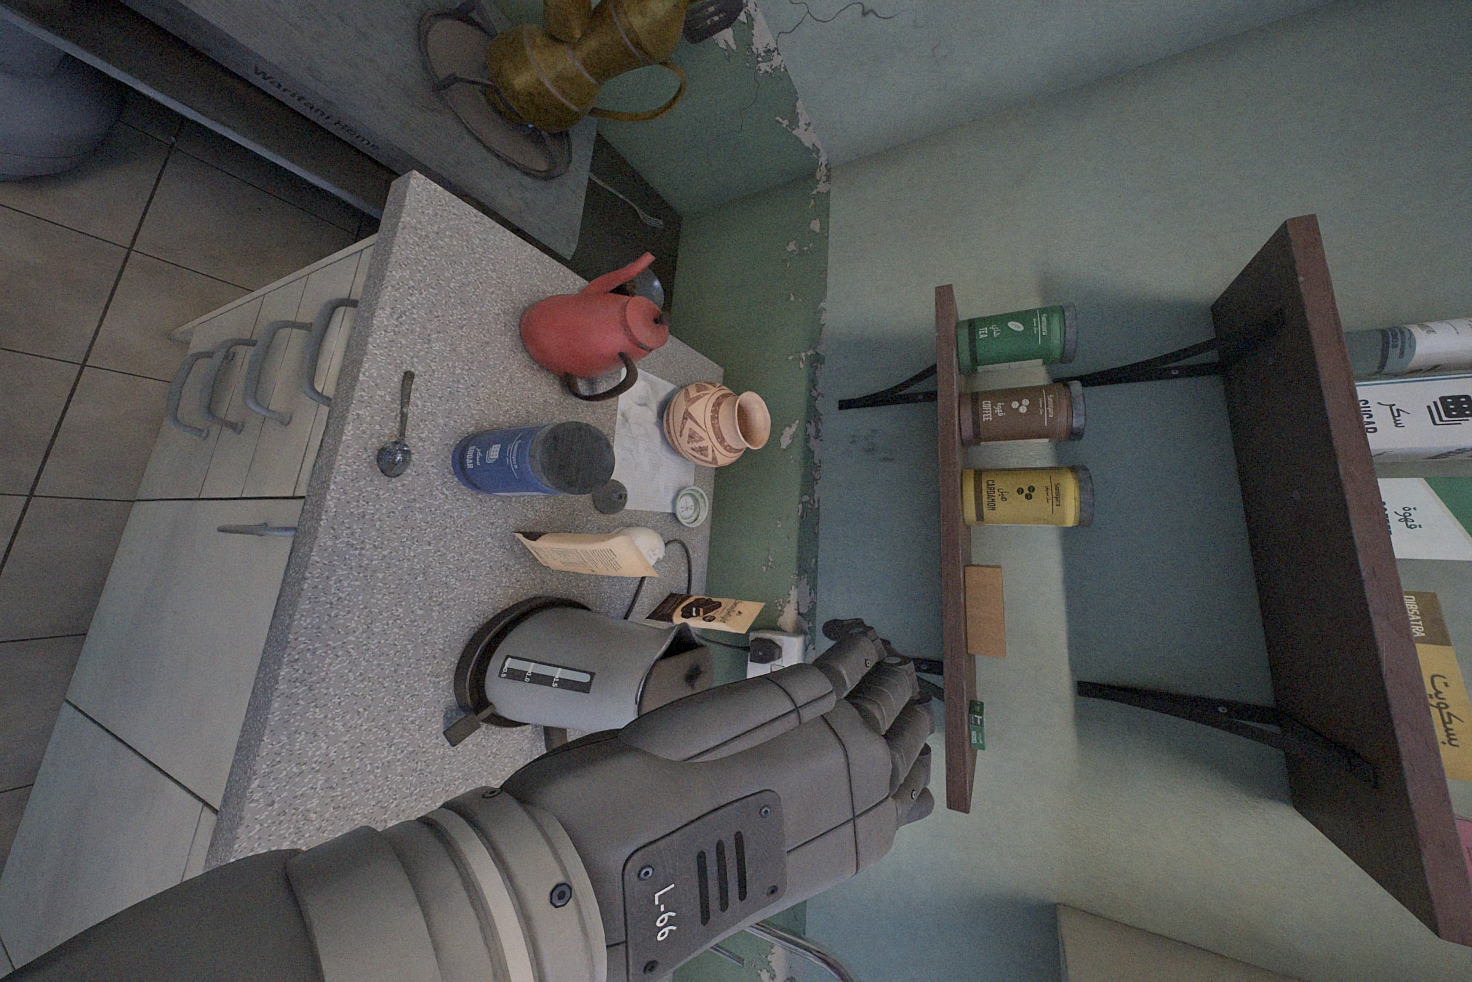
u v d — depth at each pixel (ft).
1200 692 1.875
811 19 2.349
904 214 2.938
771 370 3.113
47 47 1.795
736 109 2.856
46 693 2.531
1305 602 1.566
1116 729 1.961
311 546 1.291
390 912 0.247
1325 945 1.603
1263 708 1.781
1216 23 2.303
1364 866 1.360
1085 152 2.539
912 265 2.837
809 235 3.223
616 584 2.282
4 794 2.413
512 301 1.855
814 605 2.636
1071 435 1.868
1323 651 1.489
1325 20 2.195
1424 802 1.180
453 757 1.582
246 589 1.695
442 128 1.856
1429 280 1.852
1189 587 1.960
